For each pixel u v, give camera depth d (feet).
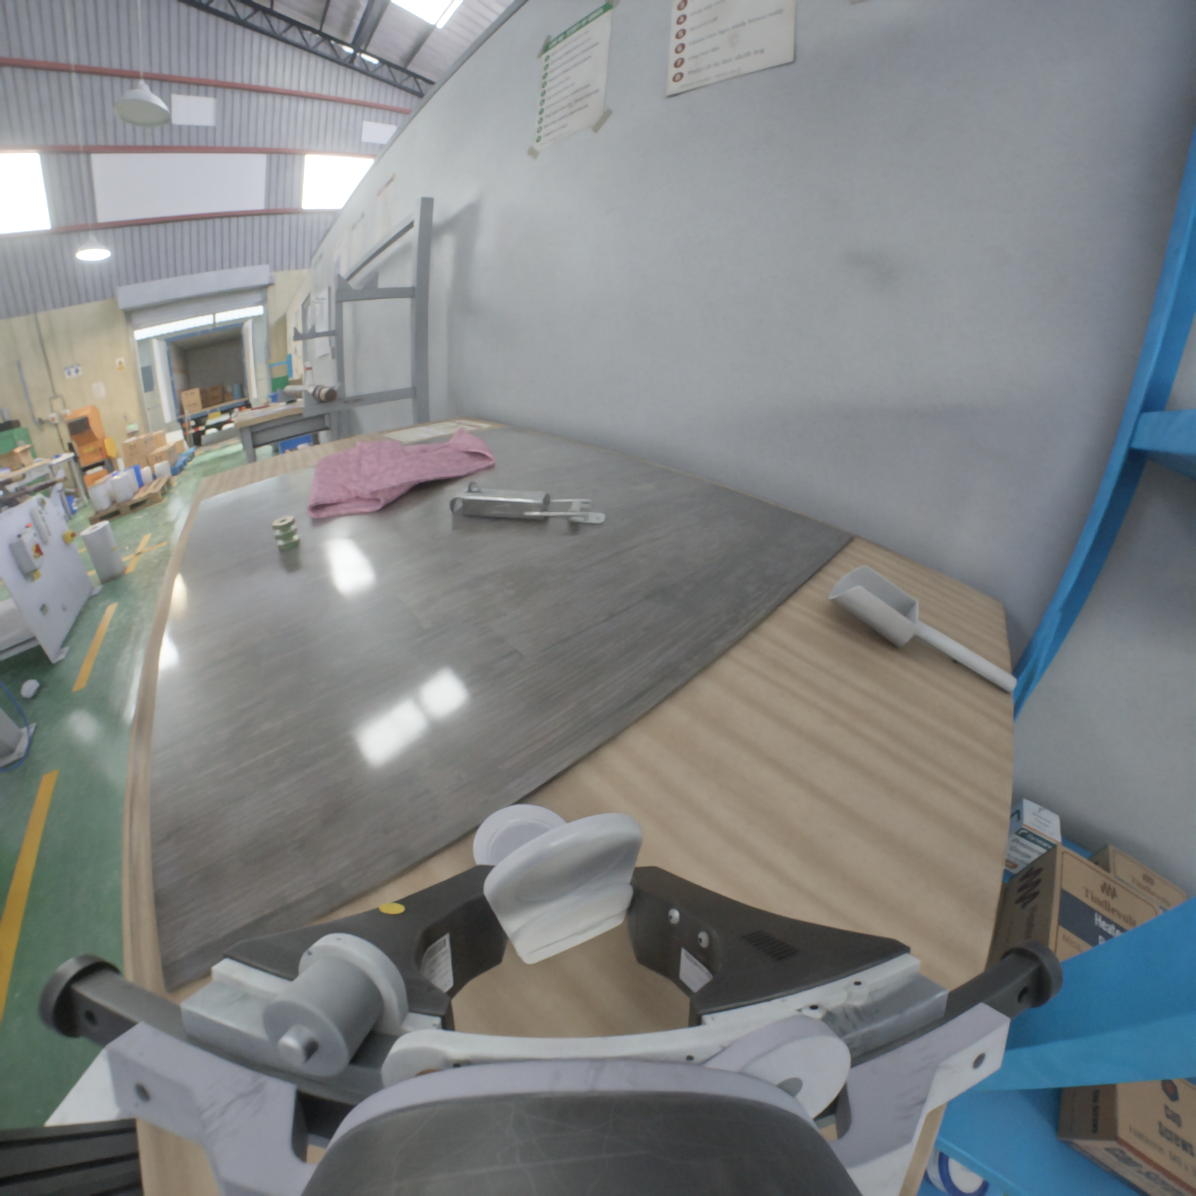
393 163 3.030
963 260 0.837
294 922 0.305
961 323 0.951
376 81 12.483
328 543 1.120
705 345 1.729
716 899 0.287
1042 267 0.654
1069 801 1.008
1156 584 0.674
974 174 0.649
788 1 0.609
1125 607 0.778
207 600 0.811
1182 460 0.395
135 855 0.287
